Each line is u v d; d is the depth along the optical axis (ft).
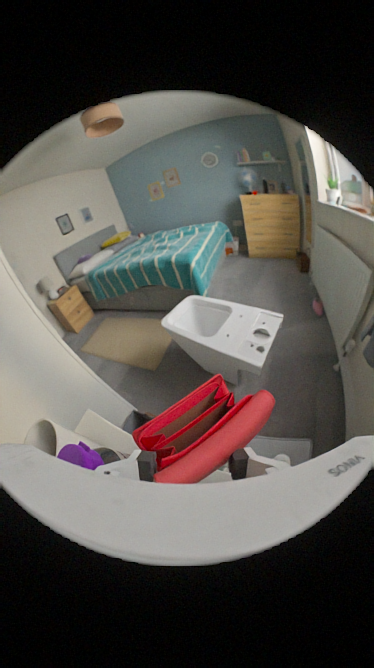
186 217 8.305
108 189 7.769
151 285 5.134
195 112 2.834
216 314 3.374
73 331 6.757
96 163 5.637
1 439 0.851
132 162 6.392
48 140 1.766
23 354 1.292
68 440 0.456
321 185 2.476
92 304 7.351
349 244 2.007
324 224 3.042
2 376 1.041
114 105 1.229
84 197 6.550
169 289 4.932
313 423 2.076
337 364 2.518
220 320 3.372
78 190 6.060
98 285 5.870
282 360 3.263
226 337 2.542
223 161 5.256
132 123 2.970
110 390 2.518
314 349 3.124
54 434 0.550
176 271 4.203
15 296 1.171
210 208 7.444
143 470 0.249
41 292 5.799
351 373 2.066
